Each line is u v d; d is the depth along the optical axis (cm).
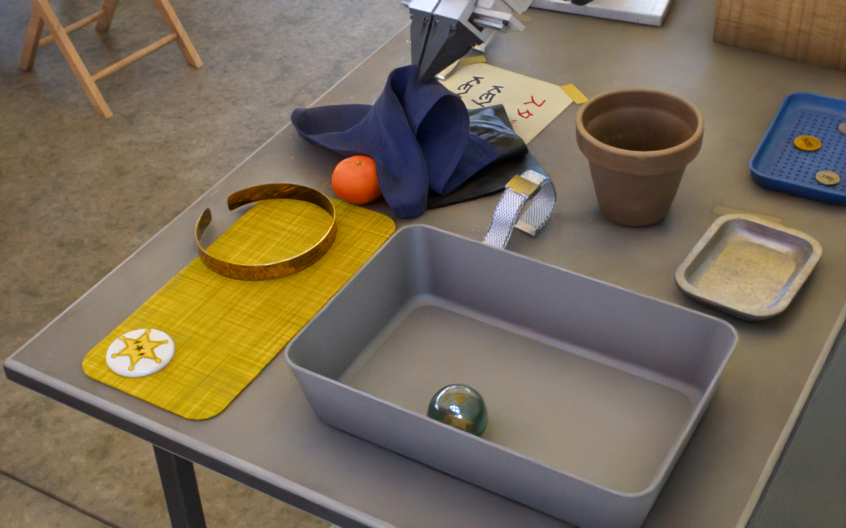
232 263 113.2
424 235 109.0
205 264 115.8
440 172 122.6
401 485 95.2
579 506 88.7
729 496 93.6
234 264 113.2
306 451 98.1
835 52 139.3
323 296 112.2
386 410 92.8
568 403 100.9
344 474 96.2
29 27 274.3
